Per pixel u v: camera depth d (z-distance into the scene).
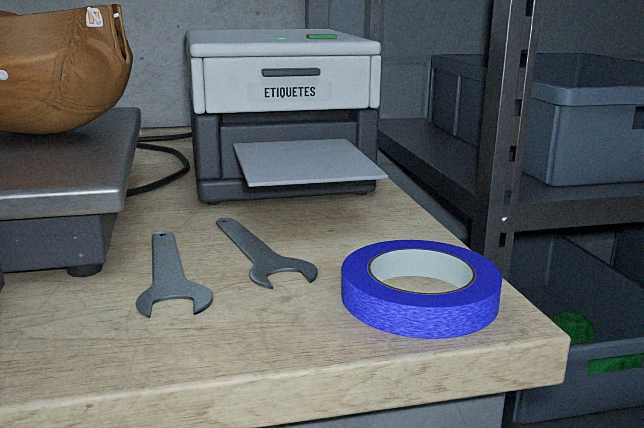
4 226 0.469
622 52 1.235
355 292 0.440
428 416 0.464
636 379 0.886
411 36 1.126
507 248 0.701
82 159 0.523
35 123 0.550
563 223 0.712
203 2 0.992
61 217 0.476
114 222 0.572
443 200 1.255
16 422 0.351
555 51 1.201
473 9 1.135
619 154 0.750
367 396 0.401
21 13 0.939
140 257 0.542
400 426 0.461
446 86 1.018
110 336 0.419
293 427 0.439
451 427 0.473
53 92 0.526
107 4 0.962
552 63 1.107
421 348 0.408
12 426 0.351
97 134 0.608
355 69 0.653
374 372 0.396
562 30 1.189
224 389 0.375
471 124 0.940
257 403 0.384
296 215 0.647
